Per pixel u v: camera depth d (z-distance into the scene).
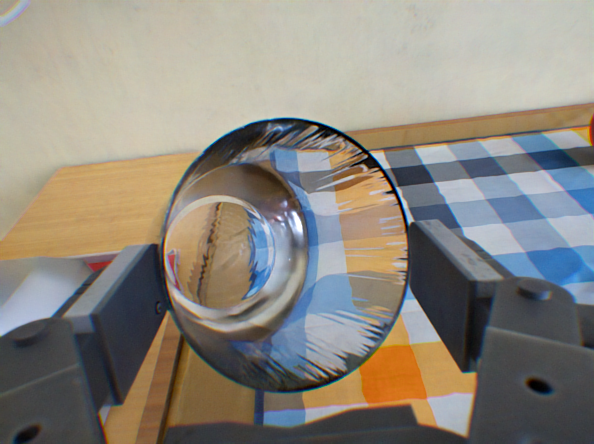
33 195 0.519
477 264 0.083
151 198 0.406
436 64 0.440
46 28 0.400
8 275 0.237
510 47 0.433
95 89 0.439
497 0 0.404
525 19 0.416
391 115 0.475
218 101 0.454
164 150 0.488
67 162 0.492
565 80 0.459
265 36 0.414
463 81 0.453
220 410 0.213
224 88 0.445
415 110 0.472
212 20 0.402
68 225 0.383
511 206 0.318
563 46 0.435
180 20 0.401
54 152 0.483
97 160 0.492
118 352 0.082
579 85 0.463
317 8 0.400
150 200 0.403
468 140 0.407
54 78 0.430
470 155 0.384
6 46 0.408
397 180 0.363
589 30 0.426
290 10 0.400
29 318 0.222
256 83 0.443
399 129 0.452
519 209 0.314
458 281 0.082
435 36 0.422
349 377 0.219
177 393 0.236
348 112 0.470
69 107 0.450
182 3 0.392
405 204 0.334
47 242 0.365
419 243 0.105
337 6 0.400
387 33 0.418
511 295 0.069
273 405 0.211
